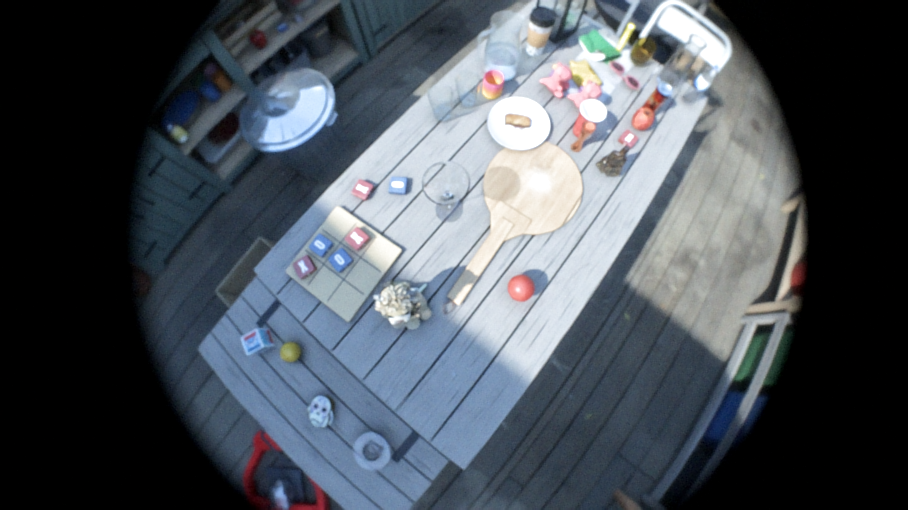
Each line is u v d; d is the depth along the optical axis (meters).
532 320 0.792
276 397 0.984
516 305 0.801
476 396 0.740
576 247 0.848
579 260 0.837
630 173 0.913
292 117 1.203
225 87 1.351
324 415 0.934
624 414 1.386
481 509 1.267
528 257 0.837
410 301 0.630
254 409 0.969
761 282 1.569
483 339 0.777
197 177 1.418
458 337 0.778
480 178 0.903
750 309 1.494
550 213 0.865
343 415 0.976
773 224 1.671
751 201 1.711
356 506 0.893
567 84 0.973
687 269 1.587
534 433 1.364
